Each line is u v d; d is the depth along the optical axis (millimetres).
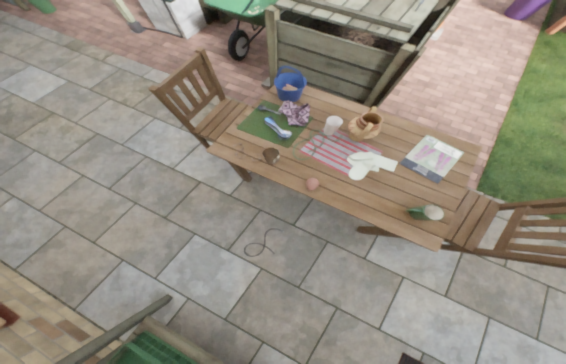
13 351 961
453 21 2561
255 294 1369
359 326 1303
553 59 2288
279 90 1026
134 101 2019
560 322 1318
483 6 2693
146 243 1492
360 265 1444
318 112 1090
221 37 2410
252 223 1554
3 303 1159
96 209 1589
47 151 1789
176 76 1023
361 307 1343
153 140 1842
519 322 1316
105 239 1501
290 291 1378
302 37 1330
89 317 1311
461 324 1310
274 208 1601
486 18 2589
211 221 1559
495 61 2279
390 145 1011
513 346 1267
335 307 1346
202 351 1021
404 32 1133
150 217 1567
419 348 1260
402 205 895
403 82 2143
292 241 1504
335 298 1363
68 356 721
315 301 1356
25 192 1640
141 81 2125
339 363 1229
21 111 1960
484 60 2284
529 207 1033
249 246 1488
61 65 2214
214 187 1669
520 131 1903
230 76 2165
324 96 1134
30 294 1297
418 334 1287
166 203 1611
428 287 1393
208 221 1559
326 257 1463
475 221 1138
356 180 935
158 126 1902
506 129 1899
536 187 1682
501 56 2311
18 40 2365
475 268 1441
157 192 1647
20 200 1618
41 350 1019
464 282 1405
